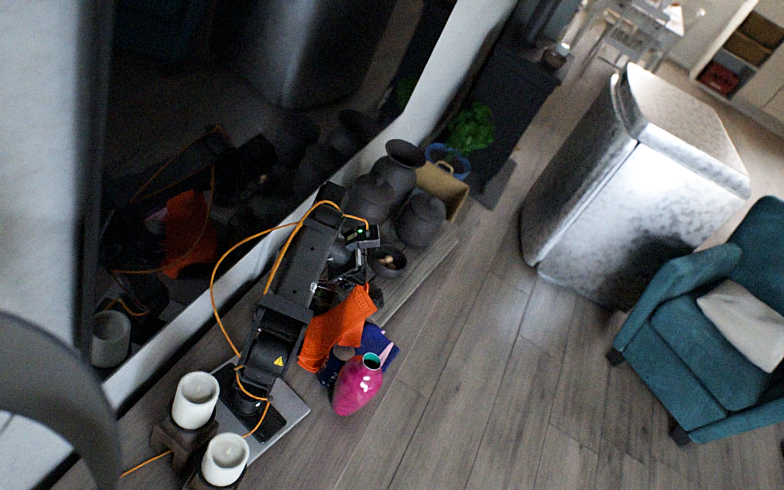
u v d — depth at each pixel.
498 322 2.569
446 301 2.528
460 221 3.001
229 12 0.566
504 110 2.963
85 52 0.509
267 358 0.867
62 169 0.572
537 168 3.789
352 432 1.271
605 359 2.690
